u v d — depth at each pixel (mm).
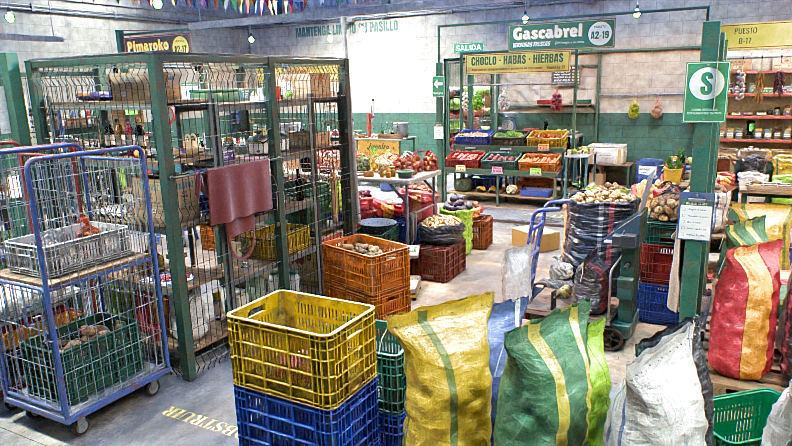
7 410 3616
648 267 4535
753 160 7703
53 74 4286
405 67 11916
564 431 2006
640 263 4599
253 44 13520
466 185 9227
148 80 3700
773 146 9296
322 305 2689
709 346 3600
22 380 3613
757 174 7660
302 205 4777
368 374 2556
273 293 2751
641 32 9844
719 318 3449
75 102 3949
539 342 2006
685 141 9875
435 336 2185
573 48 8052
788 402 2059
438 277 5679
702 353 2362
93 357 3398
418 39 11667
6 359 3349
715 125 4008
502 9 10805
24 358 3377
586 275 4168
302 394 2399
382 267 4444
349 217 5419
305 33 12826
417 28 11630
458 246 5862
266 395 2488
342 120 5242
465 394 2181
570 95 10568
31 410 3318
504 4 10735
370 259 4312
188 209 3921
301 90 4962
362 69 12371
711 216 3188
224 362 4166
